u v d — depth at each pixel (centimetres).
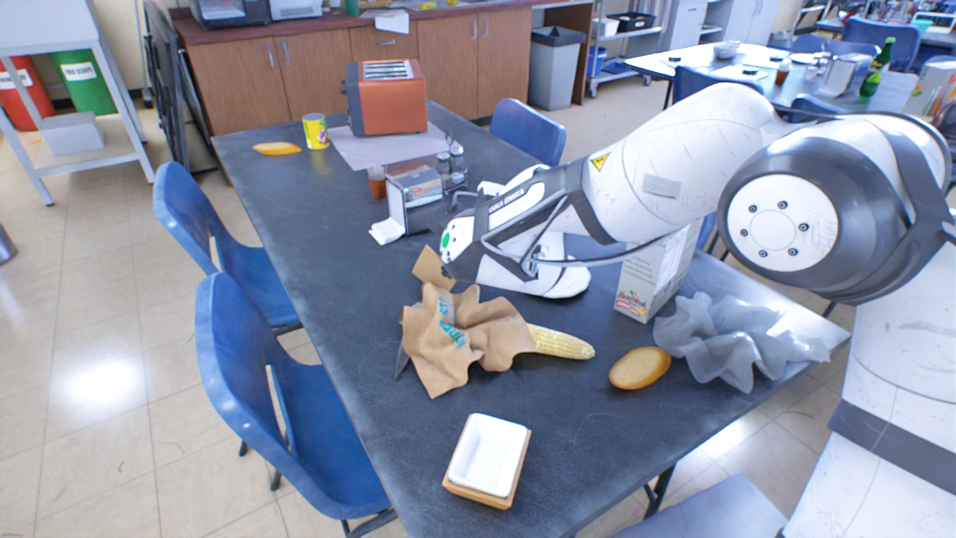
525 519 68.3
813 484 43.8
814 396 177.1
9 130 270.6
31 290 231.3
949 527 36.0
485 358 92.0
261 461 158.2
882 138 34.4
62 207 296.0
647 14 455.5
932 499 36.2
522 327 92.5
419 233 128.9
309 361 193.0
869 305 36.8
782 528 45.0
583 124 401.7
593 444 77.7
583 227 53.5
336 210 139.2
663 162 44.9
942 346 33.2
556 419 81.5
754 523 79.6
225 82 284.0
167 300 224.3
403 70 182.9
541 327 93.3
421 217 126.2
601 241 54.8
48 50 262.9
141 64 456.7
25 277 239.6
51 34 259.4
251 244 261.3
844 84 216.0
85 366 192.3
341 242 125.7
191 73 302.5
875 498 38.5
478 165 162.8
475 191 147.8
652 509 117.3
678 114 44.3
